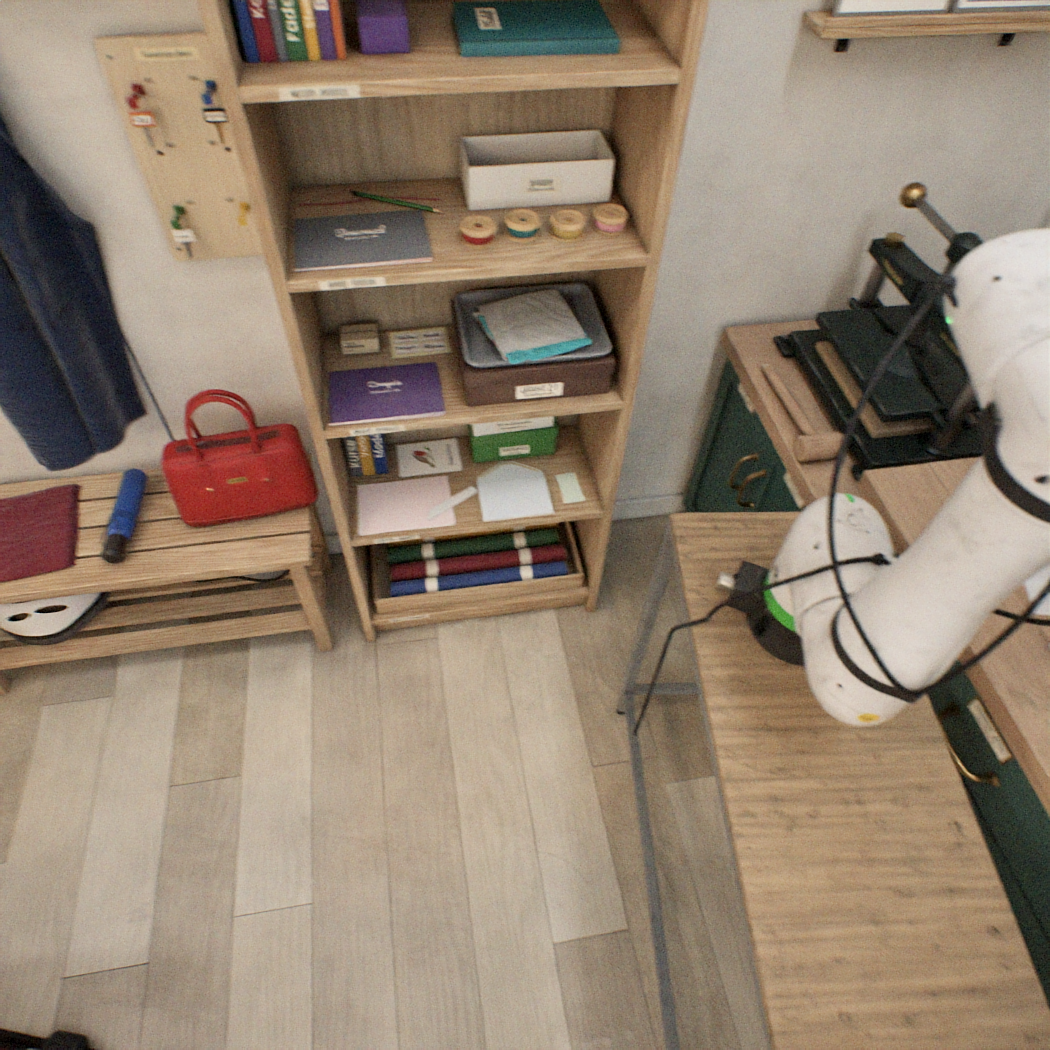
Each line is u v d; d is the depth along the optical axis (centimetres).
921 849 97.6
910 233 167.7
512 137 132.8
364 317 157.6
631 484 220.0
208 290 149.6
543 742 186.1
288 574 199.6
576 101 130.9
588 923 161.5
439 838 171.4
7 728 184.5
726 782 102.3
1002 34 136.6
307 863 167.3
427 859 168.6
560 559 203.3
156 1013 149.3
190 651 198.8
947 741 113.1
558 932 160.2
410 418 144.0
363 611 190.0
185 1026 148.1
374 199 131.5
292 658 198.4
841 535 97.5
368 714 189.4
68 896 161.9
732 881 167.5
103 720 186.4
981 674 105.8
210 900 162.2
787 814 99.9
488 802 176.7
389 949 157.4
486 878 166.5
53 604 179.7
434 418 144.2
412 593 194.5
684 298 171.1
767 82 136.5
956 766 111.4
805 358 164.0
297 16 95.5
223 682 193.6
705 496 208.9
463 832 172.4
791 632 110.3
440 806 175.8
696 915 163.0
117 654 197.7
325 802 175.7
